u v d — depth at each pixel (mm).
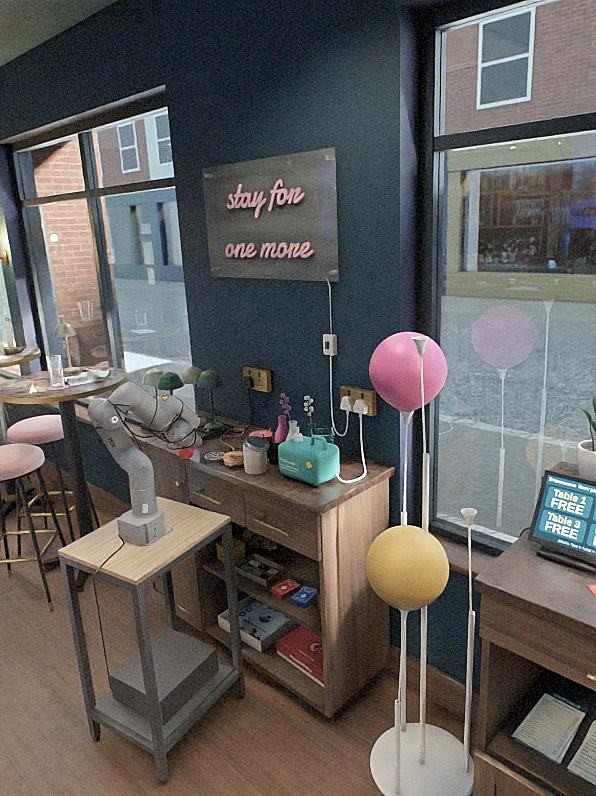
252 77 2169
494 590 1273
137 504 1928
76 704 2287
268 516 2032
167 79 2502
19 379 3030
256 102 2183
